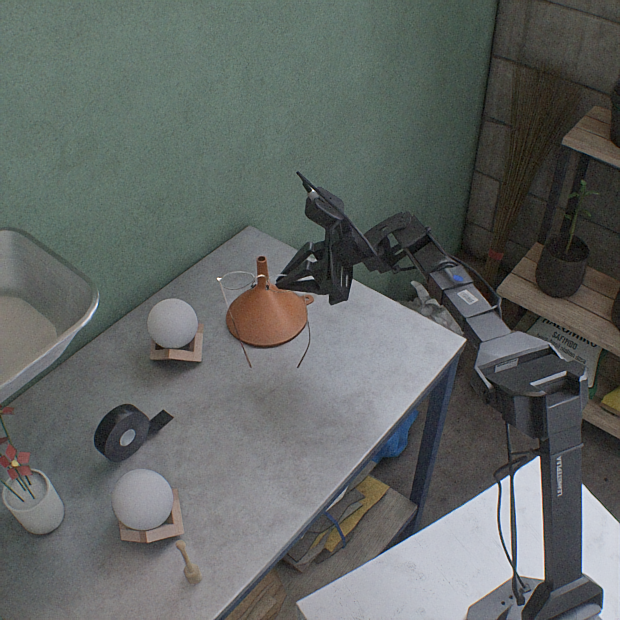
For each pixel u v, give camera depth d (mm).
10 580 798
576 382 639
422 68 1597
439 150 1897
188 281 1208
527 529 946
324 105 1345
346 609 867
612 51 1622
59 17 779
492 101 1971
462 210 2273
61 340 630
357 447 956
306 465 935
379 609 866
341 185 1548
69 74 836
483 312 766
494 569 903
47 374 1061
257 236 1297
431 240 875
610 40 1607
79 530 856
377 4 1320
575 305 1637
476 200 2245
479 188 2206
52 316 732
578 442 652
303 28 1176
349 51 1324
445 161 1967
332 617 859
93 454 945
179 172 1103
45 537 846
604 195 1902
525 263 1751
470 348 2096
